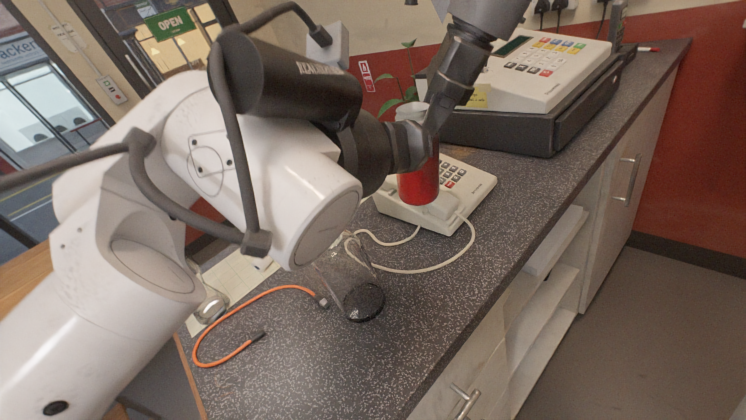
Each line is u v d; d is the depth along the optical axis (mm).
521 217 567
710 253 1246
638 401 1030
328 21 2007
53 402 136
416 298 500
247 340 539
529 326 950
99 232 146
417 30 1579
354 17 1828
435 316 464
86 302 136
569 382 1130
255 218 136
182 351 616
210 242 2728
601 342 1198
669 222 1284
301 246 156
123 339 145
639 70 862
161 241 193
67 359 135
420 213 601
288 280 629
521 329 950
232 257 756
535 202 586
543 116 626
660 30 964
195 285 188
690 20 908
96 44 1911
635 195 1166
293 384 449
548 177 630
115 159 152
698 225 1216
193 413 1496
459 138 821
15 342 132
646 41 1001
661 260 1377
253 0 2393
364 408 394
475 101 729
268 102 138
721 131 1005
